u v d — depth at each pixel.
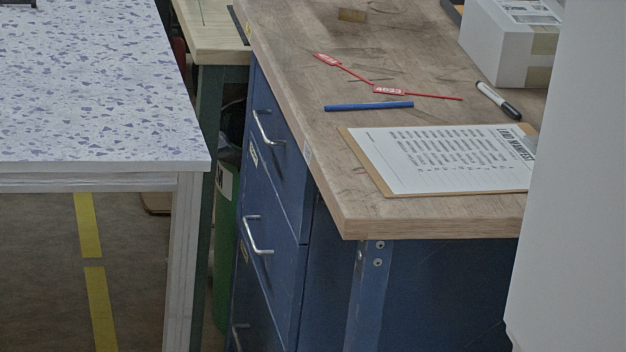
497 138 2.177
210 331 3.362
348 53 2.446
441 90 2.337
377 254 1.962
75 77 2.662
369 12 2.646
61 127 2.460
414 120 2.216
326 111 2.214
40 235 3.691
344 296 2.421
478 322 2.504
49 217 3.782
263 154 2.627
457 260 2.433
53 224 3.750
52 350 3.227
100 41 2.837
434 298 2.460
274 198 2.535
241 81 2.889
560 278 1.649
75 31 2.872
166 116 2.544
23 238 3.668
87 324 3.337
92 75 2.678
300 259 2.371
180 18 3.005
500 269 2.460
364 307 1.999
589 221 1.570
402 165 2.057
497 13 2.400
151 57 2.787
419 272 2.429
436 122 2.217
